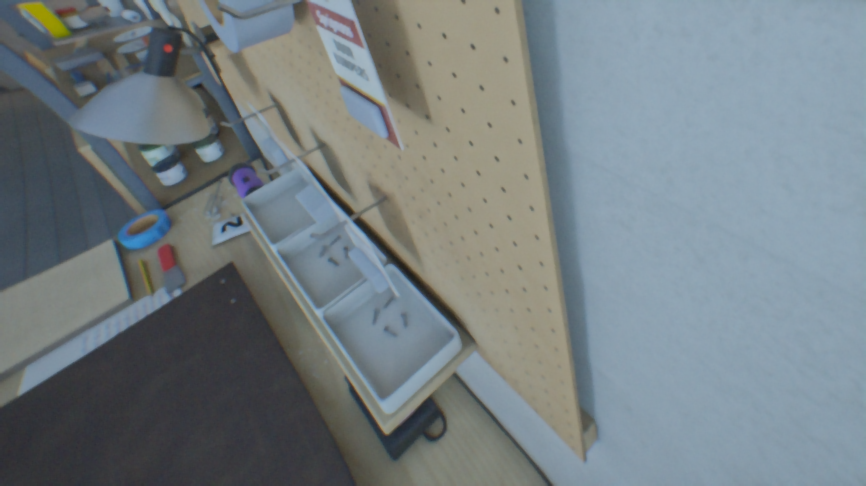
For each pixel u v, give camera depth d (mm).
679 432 345
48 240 2829
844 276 183
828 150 165
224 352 952
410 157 422
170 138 736
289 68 601
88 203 3050
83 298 1207
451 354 543
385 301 623
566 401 426
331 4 294
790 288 208
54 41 2706
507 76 245
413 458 810
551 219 291
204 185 1585
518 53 229
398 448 799
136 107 716
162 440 853
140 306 1173
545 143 299
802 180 177
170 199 1532
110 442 878
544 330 381
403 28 308
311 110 623
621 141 241
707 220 227
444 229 448
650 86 211
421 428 825
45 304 1220
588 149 264
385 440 804
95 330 1147
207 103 2037
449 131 333
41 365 1113
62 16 2781
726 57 178
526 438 734
